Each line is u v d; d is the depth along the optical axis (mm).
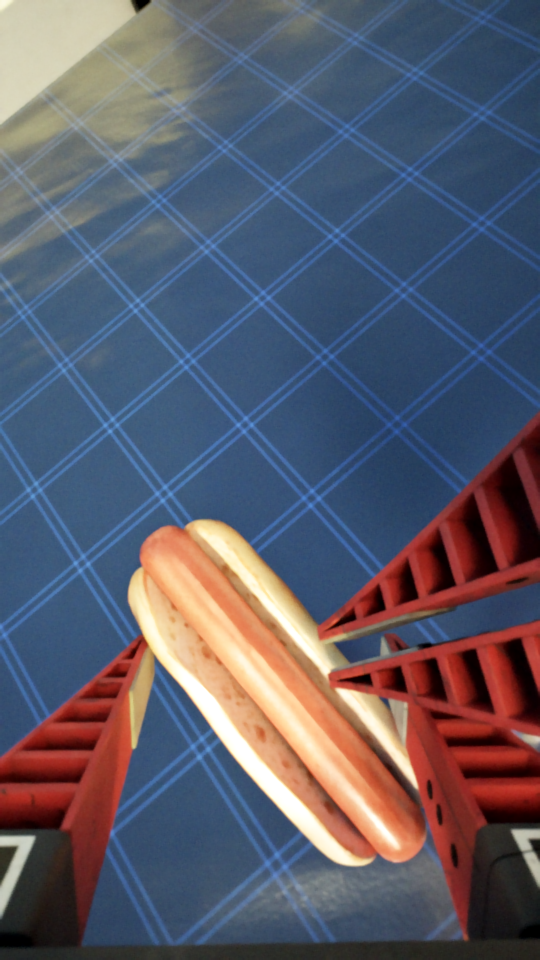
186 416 418
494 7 476
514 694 137
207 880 319
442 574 159
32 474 433
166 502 400
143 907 322
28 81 845
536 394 364
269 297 435
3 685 384
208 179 488
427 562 157
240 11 548
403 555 158
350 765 194
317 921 301
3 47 801
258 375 415
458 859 140
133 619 378
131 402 433
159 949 96
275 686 200
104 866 334
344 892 303
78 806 133
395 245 424
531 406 362
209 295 449
